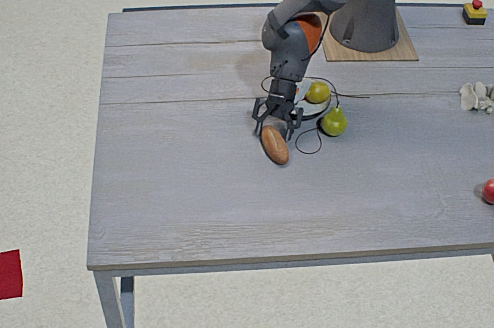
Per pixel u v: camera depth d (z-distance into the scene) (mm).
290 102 2009
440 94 2228
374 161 2020
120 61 2271
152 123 2085
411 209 1909
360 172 1990
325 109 2100
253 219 1865
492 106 2183
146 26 2400
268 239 1824
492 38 2451
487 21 2521
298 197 1920
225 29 2402
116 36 2359
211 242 1810
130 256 1771
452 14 2535
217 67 2265
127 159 1987
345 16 2309
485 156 2055
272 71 1989
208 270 1828
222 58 2296
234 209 1884
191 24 2415
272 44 1933
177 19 2432
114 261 1759
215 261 1784
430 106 2187
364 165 2008
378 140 2077
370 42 2316
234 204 1895
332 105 2168
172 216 1860
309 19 1946
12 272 2692
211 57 2298
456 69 2318
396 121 2134
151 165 1975
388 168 2004
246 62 2287
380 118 2139
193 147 2027
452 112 2175
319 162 2008
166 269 1807
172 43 2341
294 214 1881
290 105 2007
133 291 2404
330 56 2313
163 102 2147
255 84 2217
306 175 1974
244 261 1796
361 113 2150
